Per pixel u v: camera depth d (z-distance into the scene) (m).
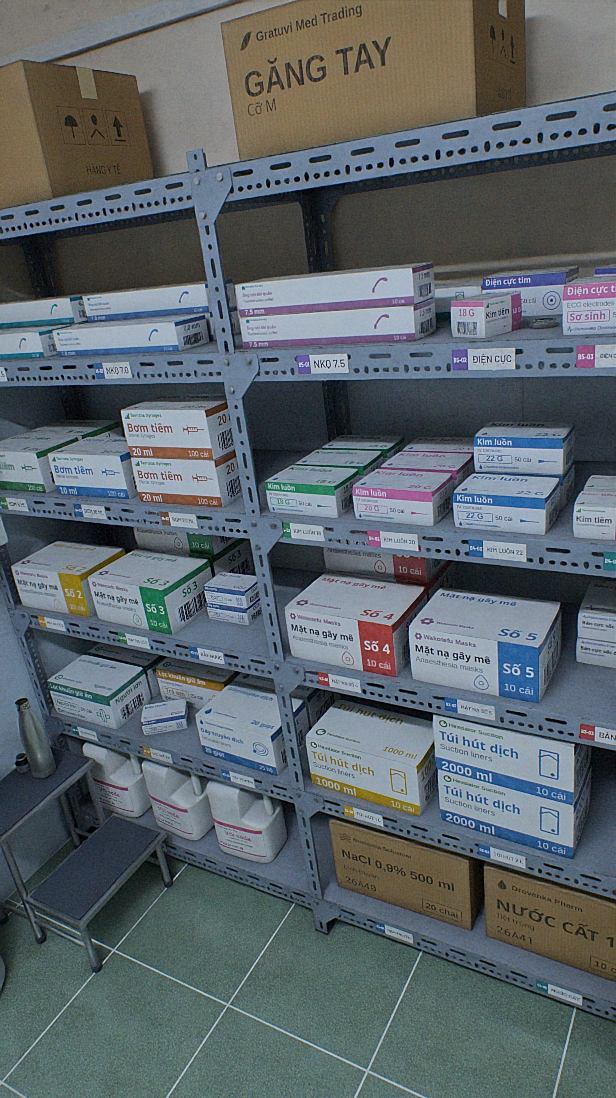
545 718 1.532
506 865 1.638
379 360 1.298
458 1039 1.757
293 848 2.189
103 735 2.322
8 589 2.130
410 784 1.698
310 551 2.146
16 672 2.273
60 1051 1.843
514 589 1.879
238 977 1.977
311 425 1.971
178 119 1.800
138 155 1.753
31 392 2.222
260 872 2.120
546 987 1.734
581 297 1.115
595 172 1.429
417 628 1.516
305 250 1.781
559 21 1.358
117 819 2.288
